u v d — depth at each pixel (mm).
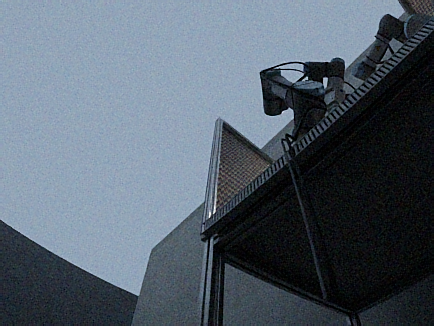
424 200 691
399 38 773
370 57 853
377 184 658
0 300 3995
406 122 548
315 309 1579
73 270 5720
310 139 582
